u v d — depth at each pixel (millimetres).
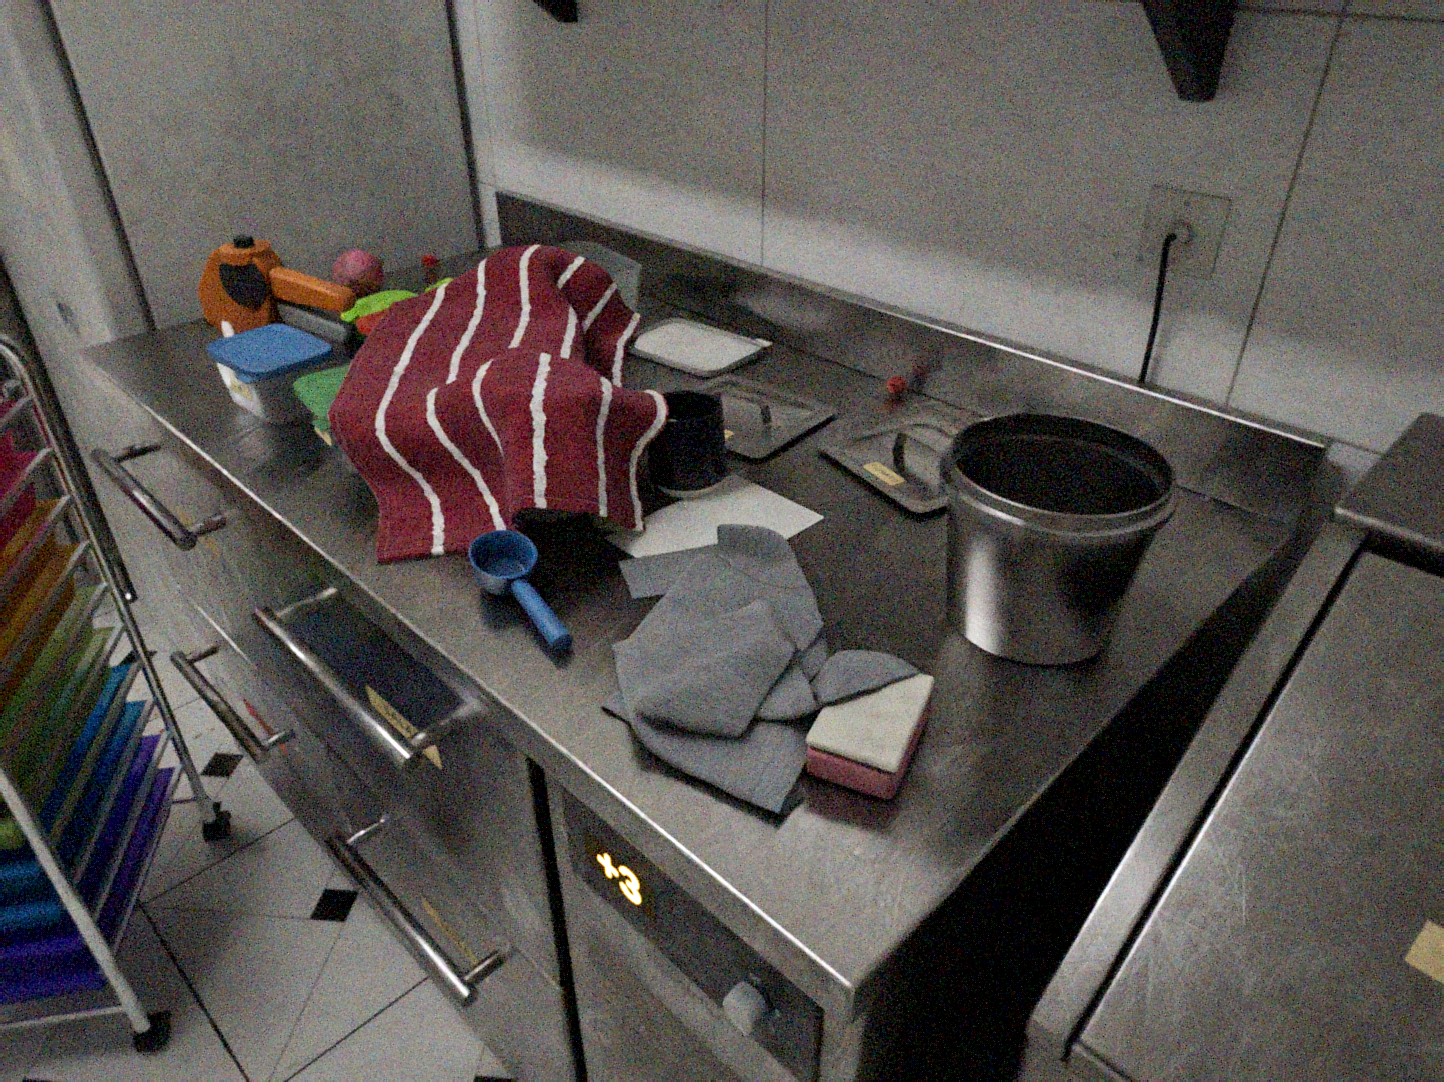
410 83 1647
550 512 996
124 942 1586
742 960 681
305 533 963
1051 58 1004
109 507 2051
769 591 876
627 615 854
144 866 1483
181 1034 1458
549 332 1190
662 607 845
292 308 1341
